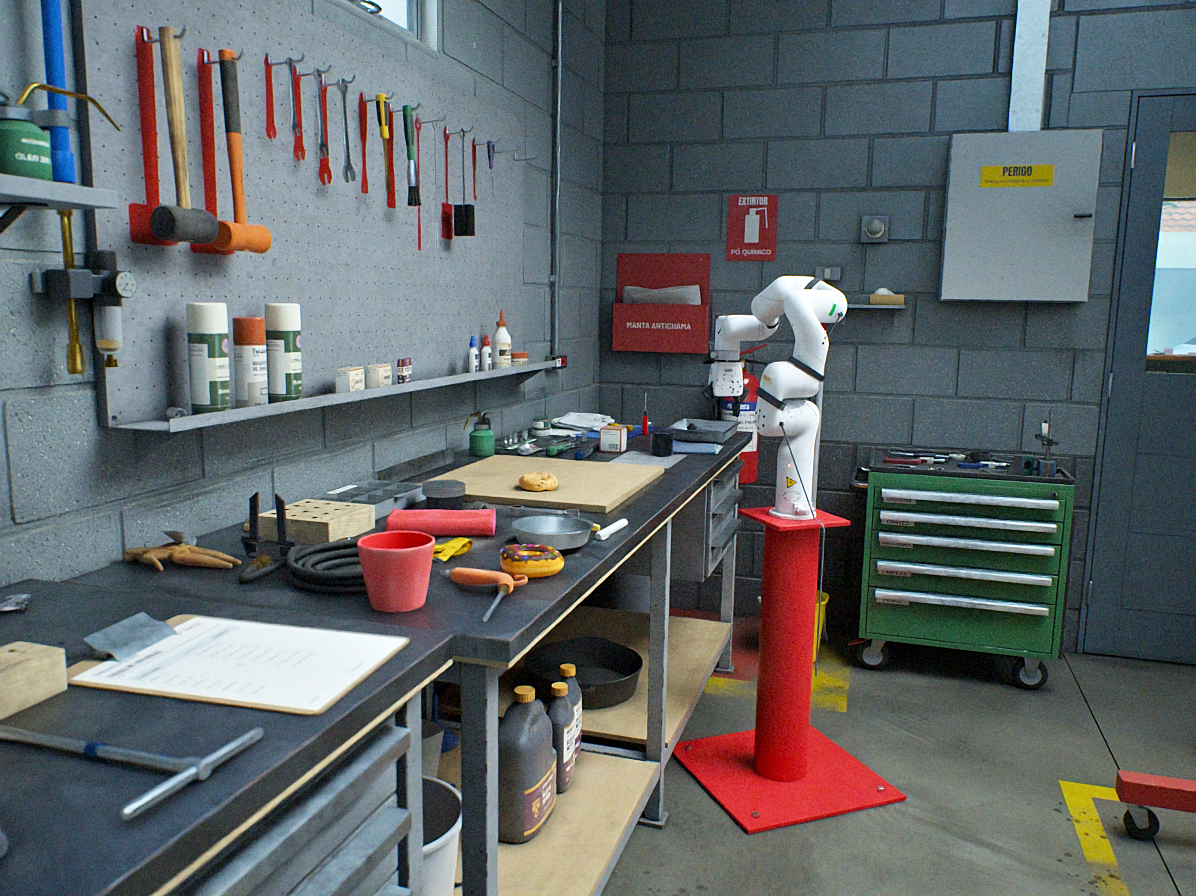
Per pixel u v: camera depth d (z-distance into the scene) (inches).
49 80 52.45
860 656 135.56
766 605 100.76
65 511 57.25
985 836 93.23
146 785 31.79
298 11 74.59
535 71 124.64
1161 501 137.15
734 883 84.96
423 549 51.83
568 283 142.35
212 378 62.70
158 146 61.49
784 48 143.85
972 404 142.99
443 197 100.09
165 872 28.35
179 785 31.15
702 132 149.31
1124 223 133.37
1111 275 134.94
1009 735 115.47
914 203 141.47
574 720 86.86
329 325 81.36
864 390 147.49
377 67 86.13
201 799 30.97
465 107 103.75
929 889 84.56
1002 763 108.30
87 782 31.92
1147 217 132.55
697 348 152.38
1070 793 101.79
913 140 140.23
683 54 148.50
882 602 131.81
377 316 88.81
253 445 73.89
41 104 53.93
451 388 106.62
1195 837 93.69
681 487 89.33
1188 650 138.88
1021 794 101.44
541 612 52.67
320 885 38.78
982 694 127.64
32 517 55.06
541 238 130.46
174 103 59.24
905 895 83.64
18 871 26.94
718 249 151.16
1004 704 124.52
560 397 141.96
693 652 120.90
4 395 52.96
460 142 103.11
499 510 78.16
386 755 41.91
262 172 71.61
